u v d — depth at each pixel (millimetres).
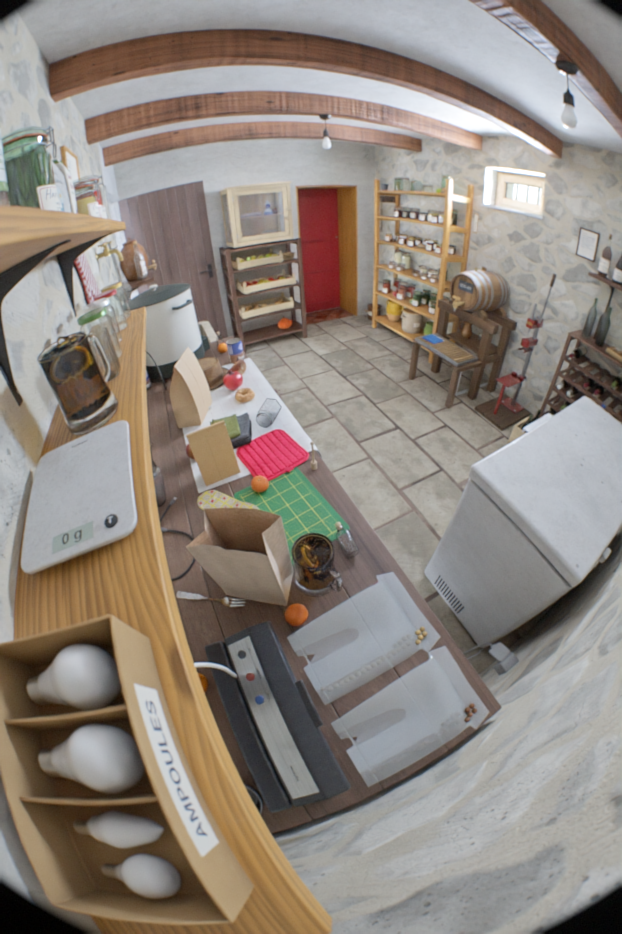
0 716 104
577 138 892
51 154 457
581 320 1754
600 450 1010
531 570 844
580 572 671
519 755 248
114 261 1286
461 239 2471
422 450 2283
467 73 637
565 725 234
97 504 311
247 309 3419
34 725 121
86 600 244
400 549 1719
